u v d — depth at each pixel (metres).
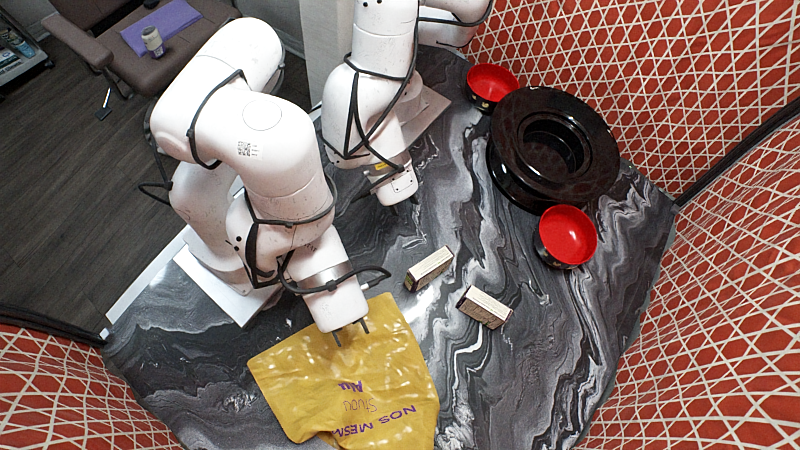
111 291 1.457
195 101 0.321
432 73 1.015
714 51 0.606
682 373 0.517
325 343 0.698
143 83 1.249
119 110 1.857
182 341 0.682
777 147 0.571
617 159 0.819
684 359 0.526
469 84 0.922
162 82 1.308
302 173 0.355
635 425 0.536
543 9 0.798
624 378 0.683
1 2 1.864
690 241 0.736
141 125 1.823
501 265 0.804
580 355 0.734
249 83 0.369
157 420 0.604
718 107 0.671
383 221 0.824
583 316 0.769
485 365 0.716
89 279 1.464
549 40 0.846
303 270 0.518
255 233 0.399
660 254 0.846
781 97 0.572
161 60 1.291
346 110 0.528
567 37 0.812
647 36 0.683
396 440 0.603
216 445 0.609
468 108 0.973
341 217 0.820
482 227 0.837
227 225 0.427
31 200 1.587
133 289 0.715
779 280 0.416
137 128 1.814
